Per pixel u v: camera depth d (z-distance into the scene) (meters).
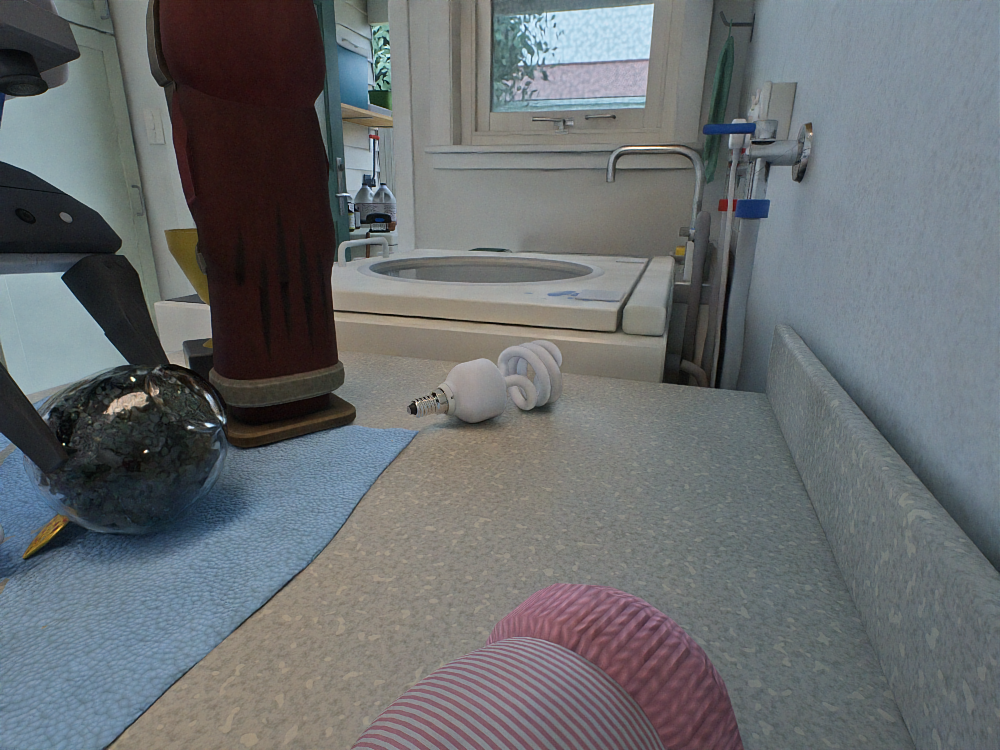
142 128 2.059
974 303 0.218
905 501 0.195
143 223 2.126
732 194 0.777
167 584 0.237
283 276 0.354
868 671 0.200
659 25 1.580
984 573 0.156
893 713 0.184
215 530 0.274
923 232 0.270
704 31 1.462
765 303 0.706
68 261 0.290
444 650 0.206
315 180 0.353
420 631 0.215
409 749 0.115
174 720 0.178
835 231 0.423
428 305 0.627
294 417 0.388
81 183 1.905
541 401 0.428
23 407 0.226
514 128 1.770
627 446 0.377
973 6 0.248
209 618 0.218
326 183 0.363
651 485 0.326
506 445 0.376
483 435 0.391
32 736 0.172
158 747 0.170
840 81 0.460
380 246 3.333
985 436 0.201
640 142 1.653
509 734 0.115
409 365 0.550
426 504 0.303
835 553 0.258
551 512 0.297
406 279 0.738
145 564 0.250
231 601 0.228
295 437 0.380
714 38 1.471
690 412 0.439
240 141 0.321
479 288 0.684
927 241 0.265
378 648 0.206
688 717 0.129
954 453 0.220
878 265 0.325
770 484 0.330
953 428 0.223
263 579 0.239
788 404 0.386
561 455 0.362
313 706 0.183
